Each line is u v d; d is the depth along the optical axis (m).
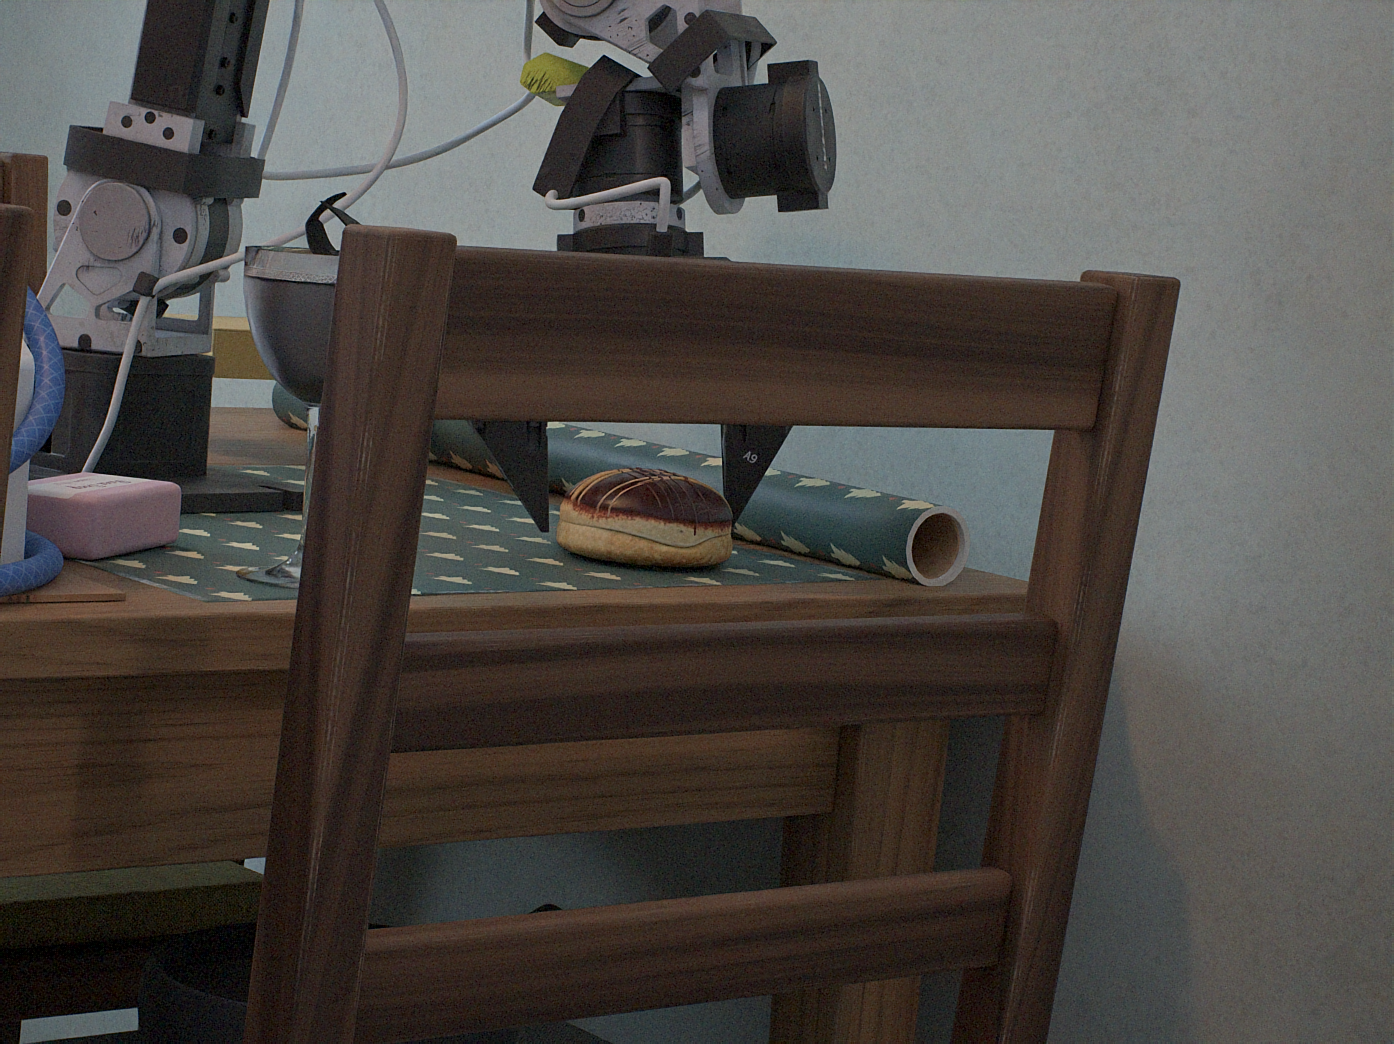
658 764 1.495
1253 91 1.507
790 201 1.550
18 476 1.316
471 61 2.072
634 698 1.232
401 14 2.143
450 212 2.093
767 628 1.269
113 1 2.501
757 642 1.264
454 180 2.089
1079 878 1.606
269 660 1.300
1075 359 1.333
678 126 1.574
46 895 1.880
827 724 1.300
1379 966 1.445
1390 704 1.439
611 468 1.762
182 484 1.633
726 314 1.211
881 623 1.309
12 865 1.295
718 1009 1.855
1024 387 1.318
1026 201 1.636
